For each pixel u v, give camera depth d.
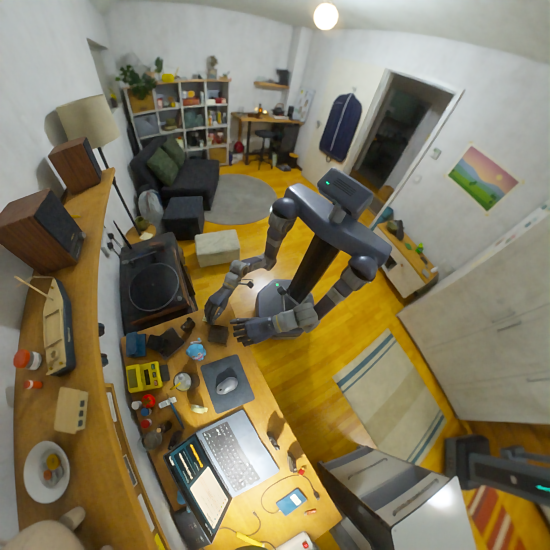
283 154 3.209
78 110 0.425
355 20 1.012
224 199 2.483
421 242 1.811
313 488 0.487
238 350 0.789
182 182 2.021
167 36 1.260
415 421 1.219
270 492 0.469
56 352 0.224
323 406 1.285
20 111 0.256
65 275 0.341
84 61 0.601
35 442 0.148
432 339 1.436
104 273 0.787
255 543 0.333
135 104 1.584
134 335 0.672
